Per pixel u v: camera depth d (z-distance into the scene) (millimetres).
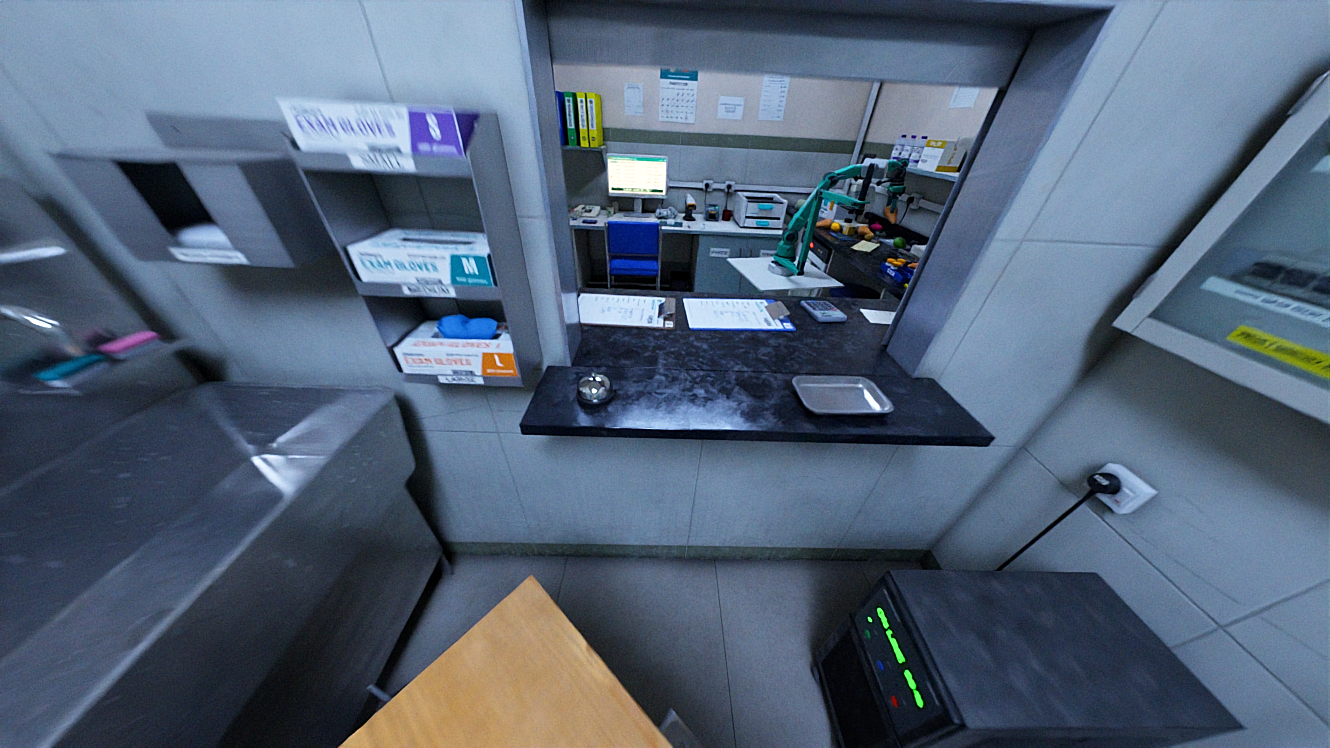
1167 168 654
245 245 577
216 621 517
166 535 777
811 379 855
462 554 1417
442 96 586
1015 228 713
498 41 548
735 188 3238
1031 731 617
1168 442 772
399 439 882
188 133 610
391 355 714
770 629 1257
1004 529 1125
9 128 607
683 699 1094
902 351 953
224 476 894
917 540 1381
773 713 1077
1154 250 740
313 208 626
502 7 527
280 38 544
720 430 730
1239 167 654
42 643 617
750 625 1264
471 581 1341
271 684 704
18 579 611
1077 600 775
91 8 524
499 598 1299
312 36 543
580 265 3173
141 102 588
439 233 687
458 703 497
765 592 1356
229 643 538
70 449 677
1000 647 697
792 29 637
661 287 3784
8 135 613
